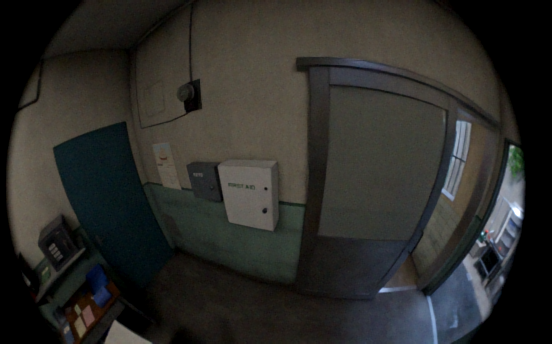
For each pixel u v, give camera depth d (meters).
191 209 1.491
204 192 1.179
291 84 0.730
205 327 1.107
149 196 1.653
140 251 1.468
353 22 0.432
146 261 1.537
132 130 1.298
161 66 0.886
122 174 1.254
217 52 0.744
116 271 1.059
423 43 0.290
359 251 1.006
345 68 0.561
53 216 0.406
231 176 0.938
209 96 0.904
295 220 1.114
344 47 0.536
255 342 0.992
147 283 1.478
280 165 0.966
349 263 1.089
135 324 0.871
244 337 1.043
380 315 0.984
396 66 0.468
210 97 0.905
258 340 1.013
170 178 1.397
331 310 1.237
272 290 1.582
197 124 1.029
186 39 0.731
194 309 1.296
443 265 0.761
